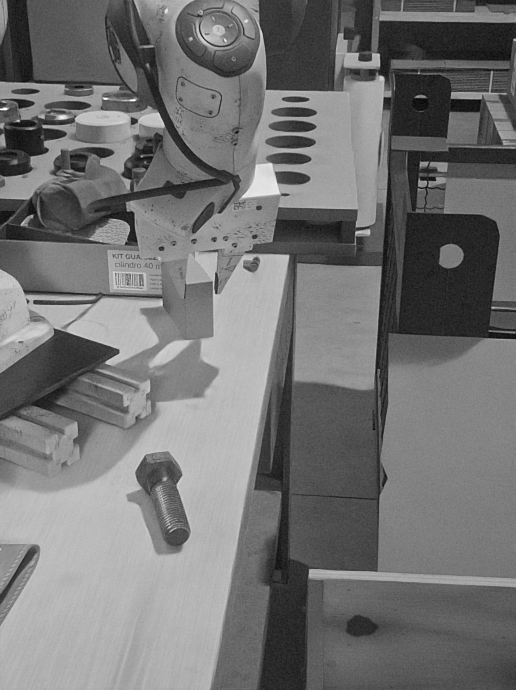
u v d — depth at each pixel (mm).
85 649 757
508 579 1470
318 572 1476
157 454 920
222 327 1247
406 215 1584
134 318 1267
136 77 912
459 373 1662
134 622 782
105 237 1338
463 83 5838
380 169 4940
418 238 1589
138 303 1308
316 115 1903
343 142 1741
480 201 2557
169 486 891
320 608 1408
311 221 1538
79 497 926
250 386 1115
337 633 1507
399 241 1896
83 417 1052
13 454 965
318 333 3313
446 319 1643
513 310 1632
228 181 926
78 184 1321
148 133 1710
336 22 3863
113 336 1221
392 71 5837
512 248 2591
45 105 1944
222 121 879
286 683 1954
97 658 749
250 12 866
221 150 916
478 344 1653
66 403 1061
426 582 1462
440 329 1651
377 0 5668
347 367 3103
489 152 2502
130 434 1023
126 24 882
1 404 975
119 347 1196
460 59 5993
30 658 749
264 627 1754
